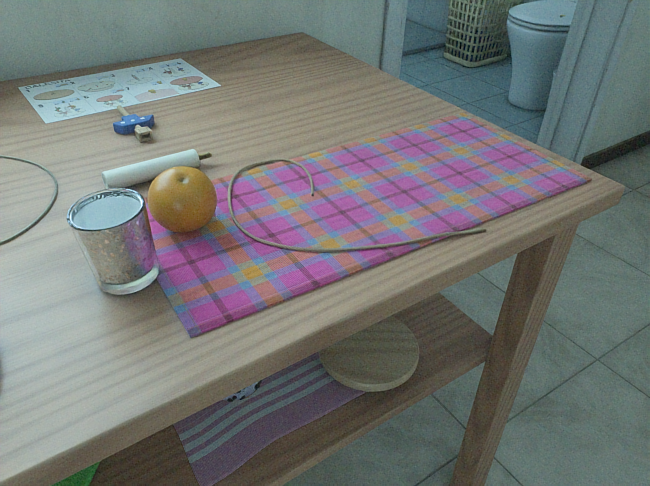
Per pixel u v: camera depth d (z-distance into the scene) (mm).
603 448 1264
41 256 559
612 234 1939
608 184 703
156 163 674
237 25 1117
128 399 423
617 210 2063
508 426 1301
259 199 649
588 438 1283
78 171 696
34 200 640
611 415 1335
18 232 585
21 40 922
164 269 543
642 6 1918
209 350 464
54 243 577
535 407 1346
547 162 740
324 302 515
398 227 611
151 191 561
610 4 1879
